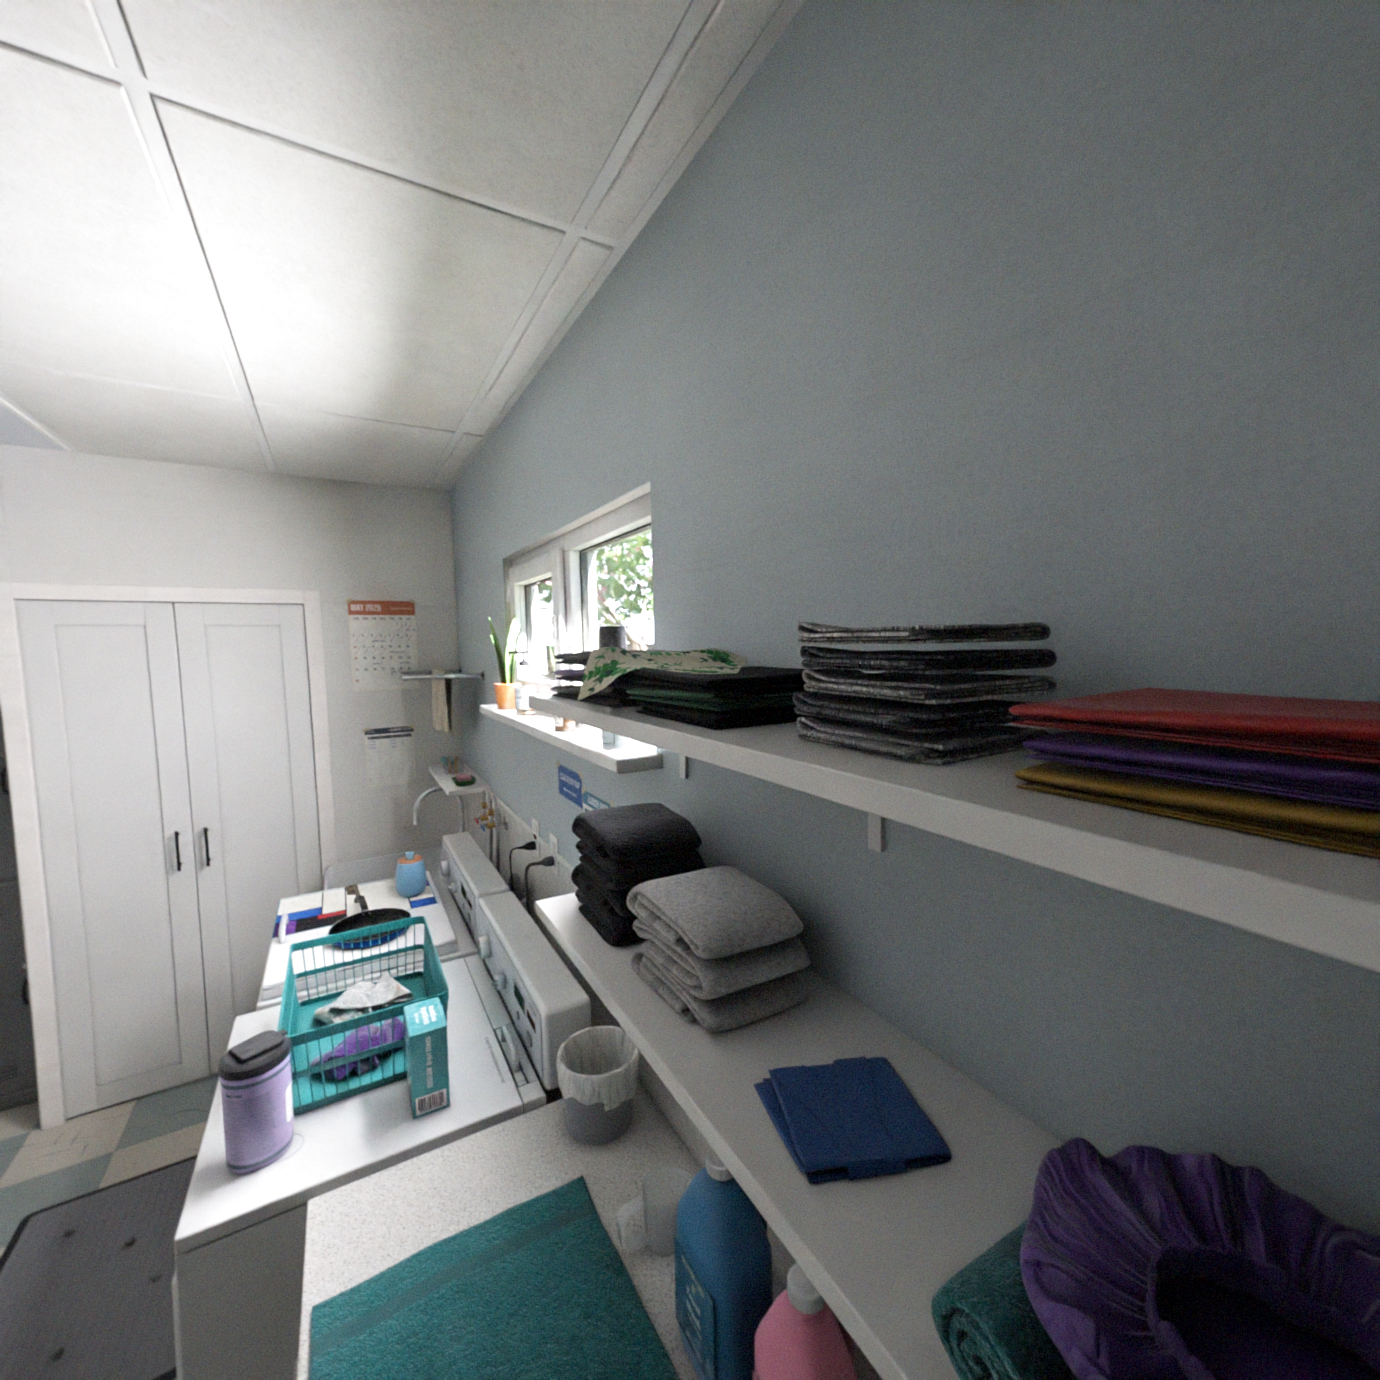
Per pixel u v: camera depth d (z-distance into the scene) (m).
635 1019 0.744
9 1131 2.501
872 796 0.380
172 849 2.632
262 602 2.714
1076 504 0.518
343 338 1.541
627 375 1.248
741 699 0.611
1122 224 0.481
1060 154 0.518
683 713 0.645
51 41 0.807
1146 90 0.465
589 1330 0.869
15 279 1.305
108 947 2.563
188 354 1.624
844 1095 0.602
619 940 0.909
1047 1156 0.421
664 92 0.883
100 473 2.455
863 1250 0.464
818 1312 0.671
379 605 2.943
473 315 1.439
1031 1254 0.358
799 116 0.780
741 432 0.921
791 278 0.808
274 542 2.733
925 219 0.630
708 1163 0.808
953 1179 0.523
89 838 2.512
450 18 0.771
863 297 0.705
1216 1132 0.463
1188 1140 0.478
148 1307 1.819
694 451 1.040
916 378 0.648
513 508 2.061
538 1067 1.340
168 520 2.559
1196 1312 0.359
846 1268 0.452
